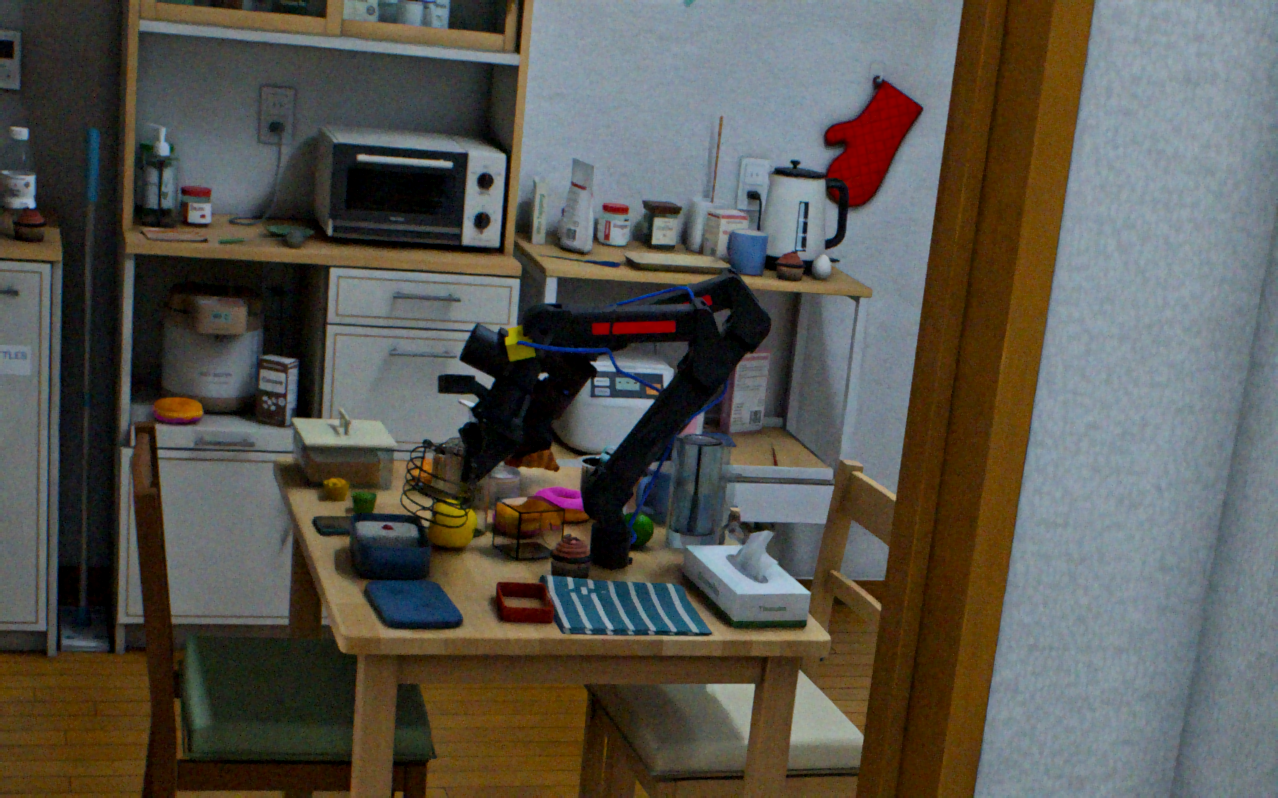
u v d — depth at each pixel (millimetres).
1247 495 1250
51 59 4735
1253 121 1198
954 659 1244
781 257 5054
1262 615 1235
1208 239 1213
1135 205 1191
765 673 3350
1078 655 1277
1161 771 1324
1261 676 1236
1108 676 1289
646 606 3339
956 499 1242
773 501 5195
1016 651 1262
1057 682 1279
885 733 1309
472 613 3221
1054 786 1302
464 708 4800
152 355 5005
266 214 4864
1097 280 1199
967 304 1227
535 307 3376
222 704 3439
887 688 1306
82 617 4900
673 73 5202
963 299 1228
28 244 4467
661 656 3293
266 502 4805
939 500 1264
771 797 3420
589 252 5071
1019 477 1213
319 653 3699
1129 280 1206
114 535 4877
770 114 5315
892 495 3781
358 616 3145
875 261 5535
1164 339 1225
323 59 4909
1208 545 1281
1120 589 1271
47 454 4592
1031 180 1156
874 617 3785
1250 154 1204
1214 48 1175
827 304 5532
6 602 4667
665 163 5271
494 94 5008
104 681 4672
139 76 4791
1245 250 1223
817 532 5738
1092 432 1230
